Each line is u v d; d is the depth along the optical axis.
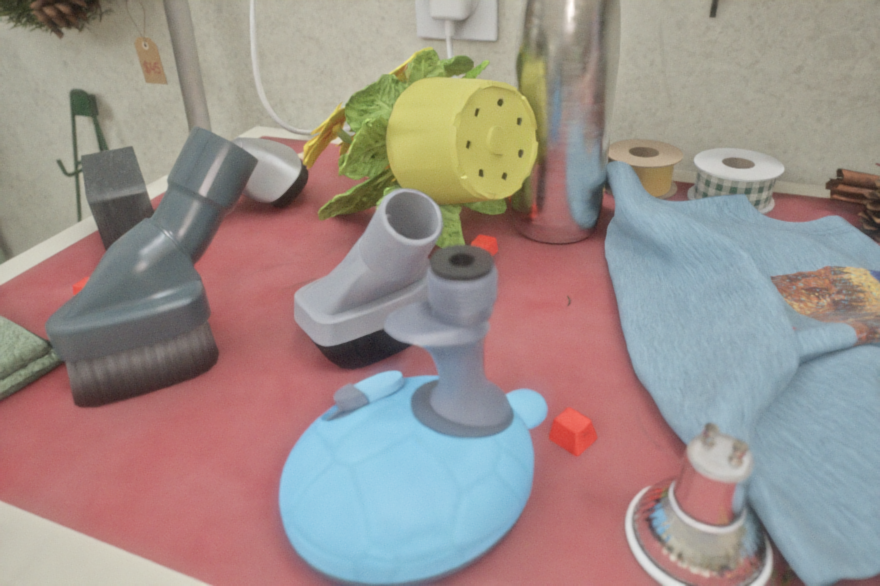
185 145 0.352
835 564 0.232
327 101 0.714
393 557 0.228
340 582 0.253
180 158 0.350
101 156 0.503
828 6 0.499
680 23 0.544
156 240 0.338
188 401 0.345
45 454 0.316
